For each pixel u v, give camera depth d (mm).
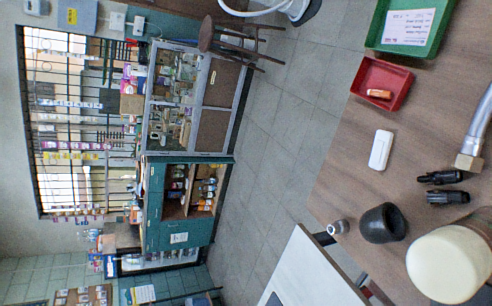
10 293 2185
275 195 1943
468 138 275
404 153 376
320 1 1524
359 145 458
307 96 1654
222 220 2850
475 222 206
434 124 335
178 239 2719
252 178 2273
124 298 2544
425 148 346
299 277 588
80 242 2853
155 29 2190
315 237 622
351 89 451
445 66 320
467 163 271
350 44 1328
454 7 305
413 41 360
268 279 1964
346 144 487
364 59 425
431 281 172
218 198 2713
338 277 480
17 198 2280
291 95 1810
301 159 1690
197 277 3086
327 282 506
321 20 1534
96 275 2693
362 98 425
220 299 2846
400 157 382
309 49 1639
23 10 1645
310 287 550
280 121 1923
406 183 371
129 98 1946
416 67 359
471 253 157
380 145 399
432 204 332
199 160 2418
